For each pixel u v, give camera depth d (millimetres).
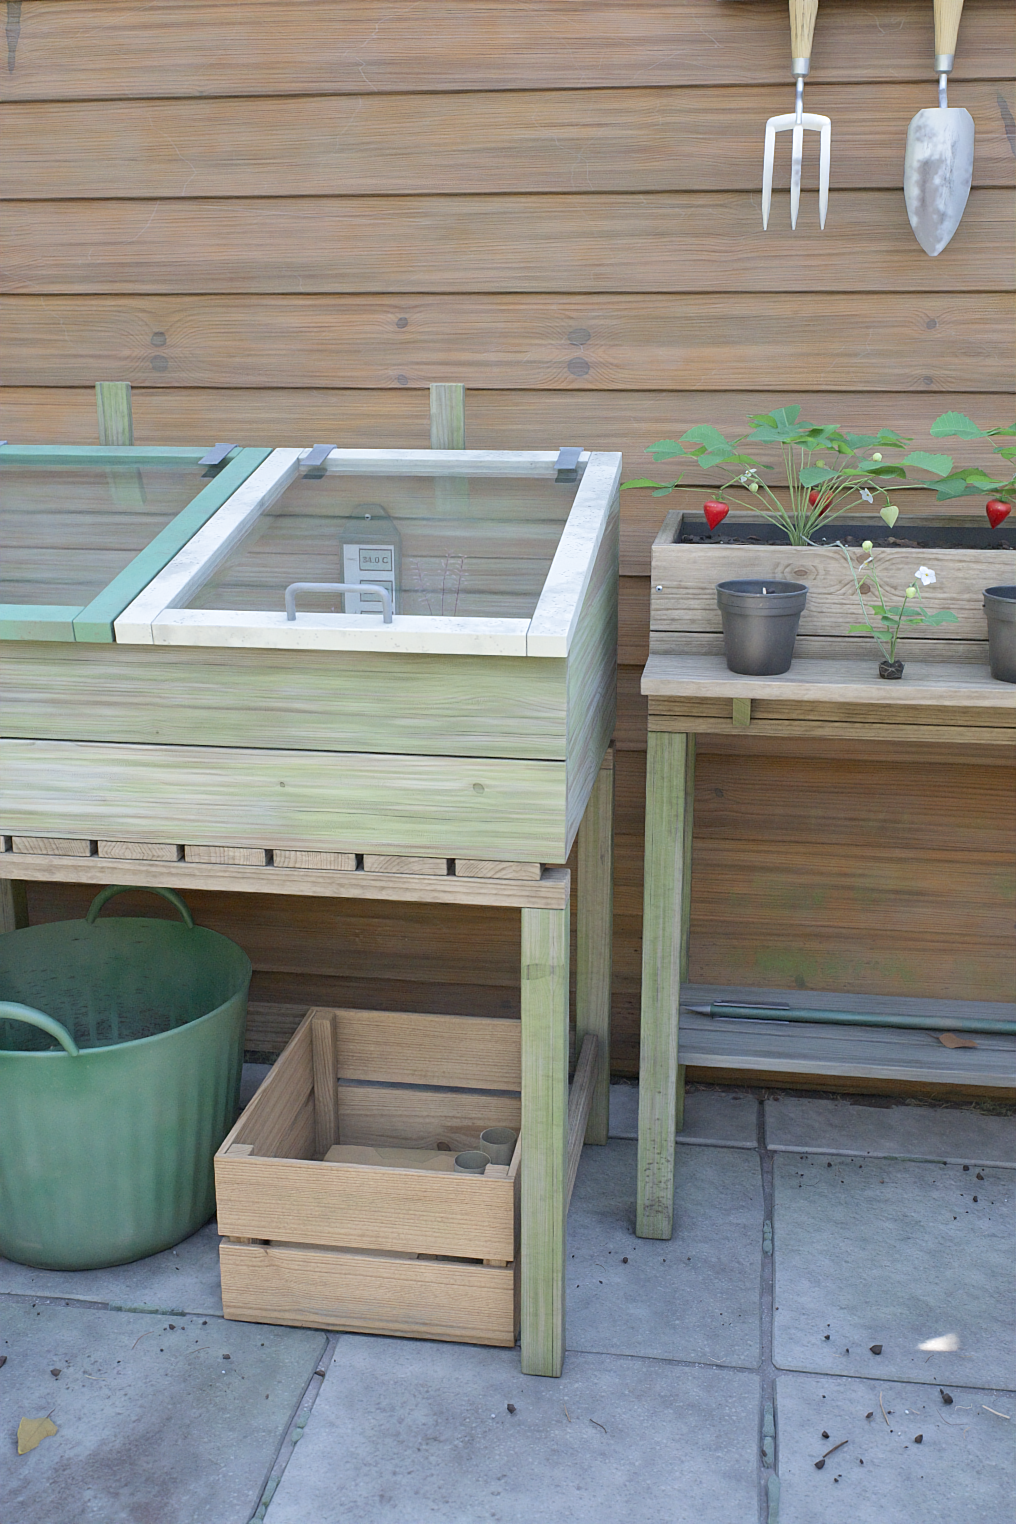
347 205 2021
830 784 2125
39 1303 1788
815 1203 1973
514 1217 1658
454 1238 1671
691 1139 2125
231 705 1504
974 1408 1606
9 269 2107
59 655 1518
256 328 2079
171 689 1509
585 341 2018
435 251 2016
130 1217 1812
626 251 1980
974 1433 1571
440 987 2298
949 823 2112
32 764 1554
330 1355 1699
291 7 1966
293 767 1512
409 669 1467
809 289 1956
